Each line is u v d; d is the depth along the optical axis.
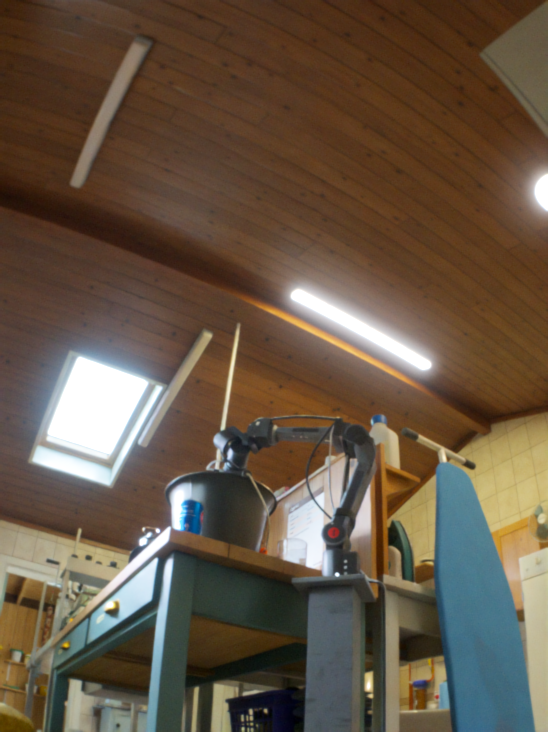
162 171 2.472
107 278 3.346
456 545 1.726
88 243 2.988
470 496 1.908
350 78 1.726
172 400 4.192
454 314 3.405
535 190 2.135
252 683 2.593
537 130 1.762
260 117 2.032
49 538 5.152
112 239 3.037
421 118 1.883
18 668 6.971
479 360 3.902
